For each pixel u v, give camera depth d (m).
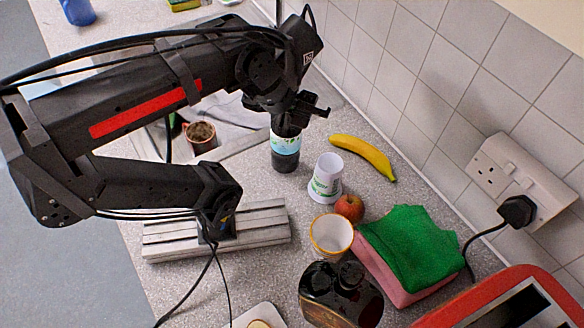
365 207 0.782
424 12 0.642
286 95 0.542
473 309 0.483
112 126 0.364
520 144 0.590
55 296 1.533
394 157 0.861
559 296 0.497
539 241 0.636
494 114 0.608
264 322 0.621
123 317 1.498
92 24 1.097
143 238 0.680
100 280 1.578
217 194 0.582
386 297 0.677
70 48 1.032
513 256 0.702
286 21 0.488
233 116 1.105
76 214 0.385
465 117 0.661
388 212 0.772
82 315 1.495
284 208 0.727
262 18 1.141
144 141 0.854
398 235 0.720
